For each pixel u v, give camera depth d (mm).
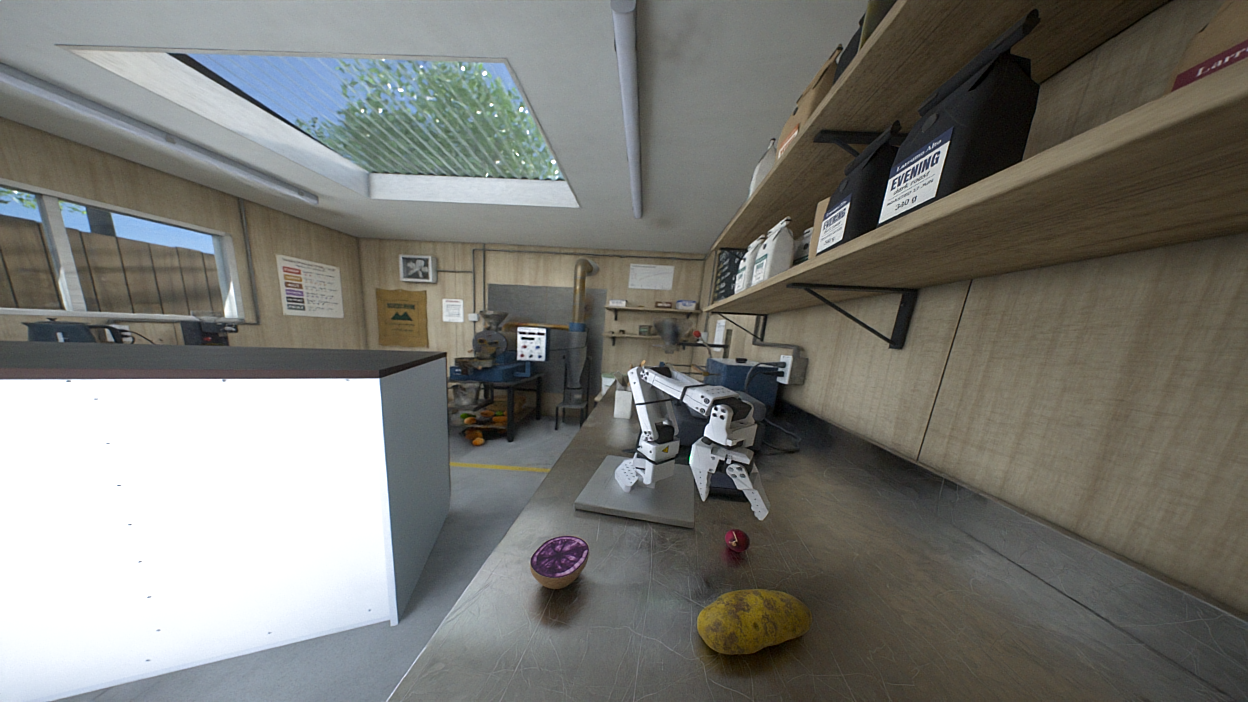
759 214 813
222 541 709
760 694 203
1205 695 217
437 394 1199
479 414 2592
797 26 729
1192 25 272
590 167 1403
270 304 2208
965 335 439
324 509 767
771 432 788
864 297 644
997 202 209
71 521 616
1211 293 250
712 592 282
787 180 635
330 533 783
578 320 2540
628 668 214
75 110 1112
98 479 616
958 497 409
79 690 681
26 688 646
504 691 197
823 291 597
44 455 584
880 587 298
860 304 664
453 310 2903
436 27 779
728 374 940
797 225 875
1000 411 387
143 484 641
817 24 722
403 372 871
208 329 1713
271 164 1534
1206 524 242
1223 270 245
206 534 696
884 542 368
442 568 1088
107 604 662
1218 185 176
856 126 468
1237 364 236
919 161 299
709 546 344
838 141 489
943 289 479
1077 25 309
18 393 557
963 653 237
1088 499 305
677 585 288
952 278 434
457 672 206
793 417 864
